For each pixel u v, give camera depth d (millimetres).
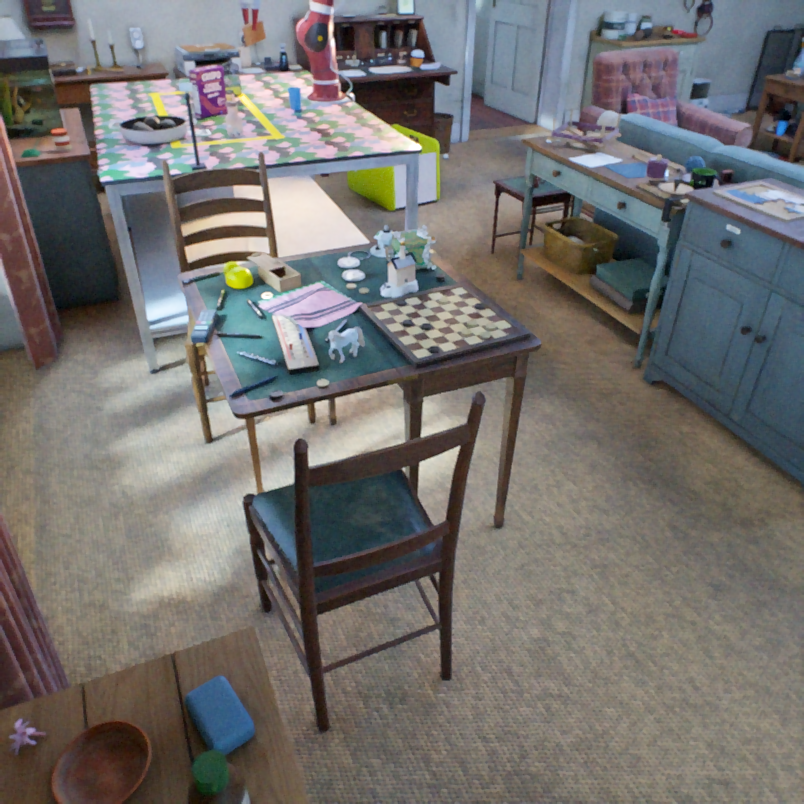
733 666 1907
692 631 2000
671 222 2752
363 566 1474
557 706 1808
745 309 2502
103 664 1901
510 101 7090
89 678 1866
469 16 5736
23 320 2963
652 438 2739
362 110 3544
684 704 1814
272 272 2260
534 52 6565
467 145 6221
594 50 6285
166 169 2523
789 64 7380
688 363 2823
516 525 2344
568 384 3052
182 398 2947
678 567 2197
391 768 1674
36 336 3034
